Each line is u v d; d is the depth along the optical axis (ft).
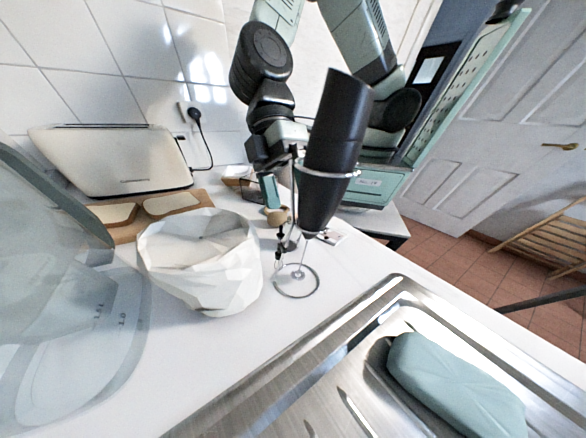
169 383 0.547
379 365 0.622
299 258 1.021
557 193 4.147
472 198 4.909
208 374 0.569
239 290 0.550
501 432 0.439
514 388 0.588
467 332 0.715
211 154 2.235
